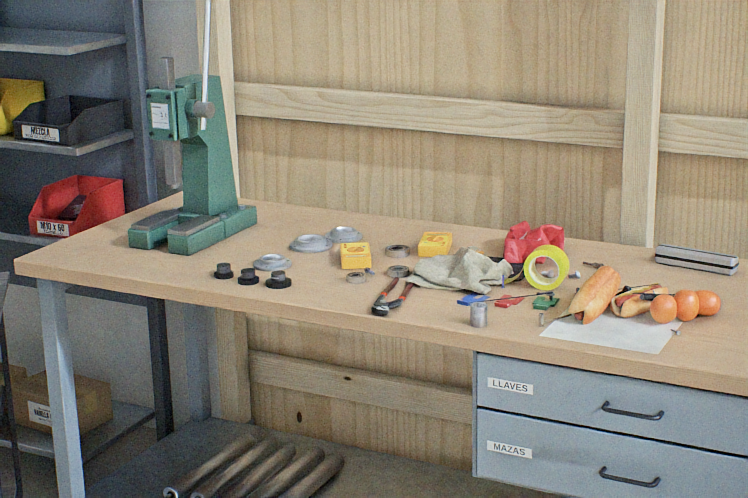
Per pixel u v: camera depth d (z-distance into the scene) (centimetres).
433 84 347.6
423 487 345.8
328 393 387.1
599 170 332.6
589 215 337.4
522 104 334.2
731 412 242.3
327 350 388.6
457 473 353.2
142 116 371.5
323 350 389.2
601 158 331.5
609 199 333.6
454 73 343.8
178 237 316.1
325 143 368.5
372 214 349.6
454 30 340.4
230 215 333.0
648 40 305.5
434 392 369.5
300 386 391.2
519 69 335.0
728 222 320.9
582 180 335.6
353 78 358.4
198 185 330.9
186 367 412.1
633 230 320.5
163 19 378.4
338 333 384.9
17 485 366.4
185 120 316.9
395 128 356.7
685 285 288.4
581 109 326.3
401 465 358.4
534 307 275.3
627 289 275.1
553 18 326.9
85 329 427.8
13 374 401.7
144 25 367.1
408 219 344.2
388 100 350.0
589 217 337.5
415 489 344.8
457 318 271.0
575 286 289.2
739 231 320.2
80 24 374.8
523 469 266.9
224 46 364.8
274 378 395.0
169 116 312.8
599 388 253.6
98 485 350.6
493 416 266.6
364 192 367.0
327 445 371.3
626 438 254.0
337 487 346.8
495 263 297.4
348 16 353.7
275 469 352.0
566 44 327.3
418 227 336.7
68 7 375.0
